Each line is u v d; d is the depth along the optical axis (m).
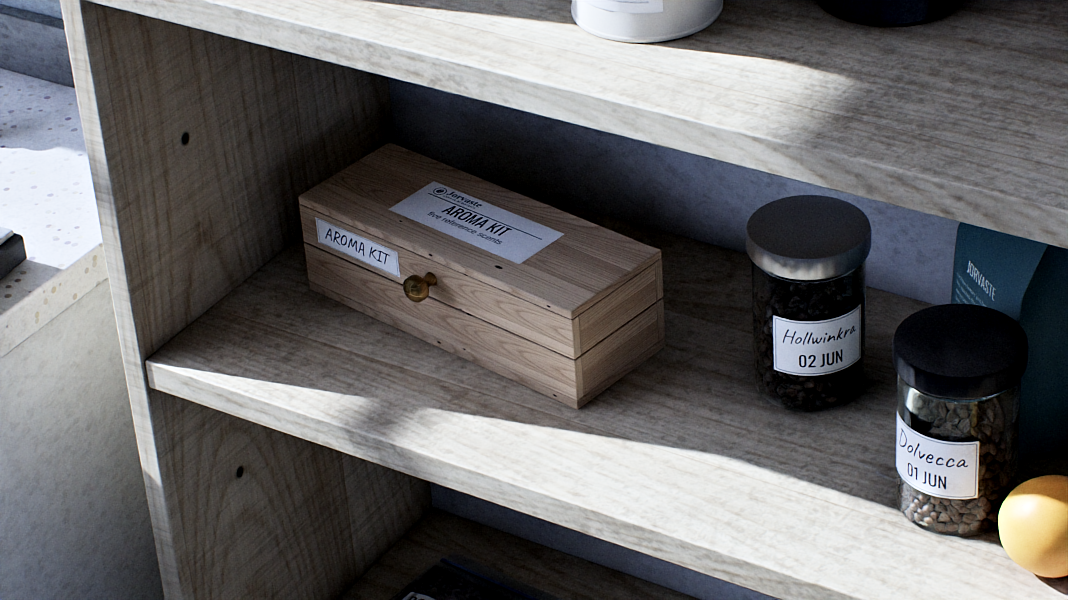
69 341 2.184
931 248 1.965
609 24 1.675
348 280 2.018
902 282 1.996
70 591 2.268
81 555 2.269
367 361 1.970
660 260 1.921
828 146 1.554
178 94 1.946
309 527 2.245
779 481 1.818
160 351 1.998
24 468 2.175
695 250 2.071
